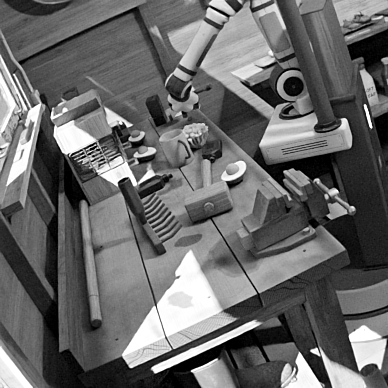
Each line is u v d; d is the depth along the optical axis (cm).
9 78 199.2
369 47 262.8
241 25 244.6
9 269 116.4
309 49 149.5
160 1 232.3
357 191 175.7
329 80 159.9
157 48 235.6
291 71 170.7
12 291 111.6
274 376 156.6
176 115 229.3
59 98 237.9
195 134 182.8
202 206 139.4
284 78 171.2
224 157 172.0
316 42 154.6
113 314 119.3
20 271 118.8
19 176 130.3
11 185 126.4
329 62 156.8
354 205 178.9
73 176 213.3
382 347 189.6
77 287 134.5
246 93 257.4
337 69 157.3
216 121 259.1
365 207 178.0
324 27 151.4
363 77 246.3
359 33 228.6
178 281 121.3
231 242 127.2
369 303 181.9
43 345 114.3
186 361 137.1
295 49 150.2
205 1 233.2
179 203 155.6
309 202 116.0
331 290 114.9
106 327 115.9
